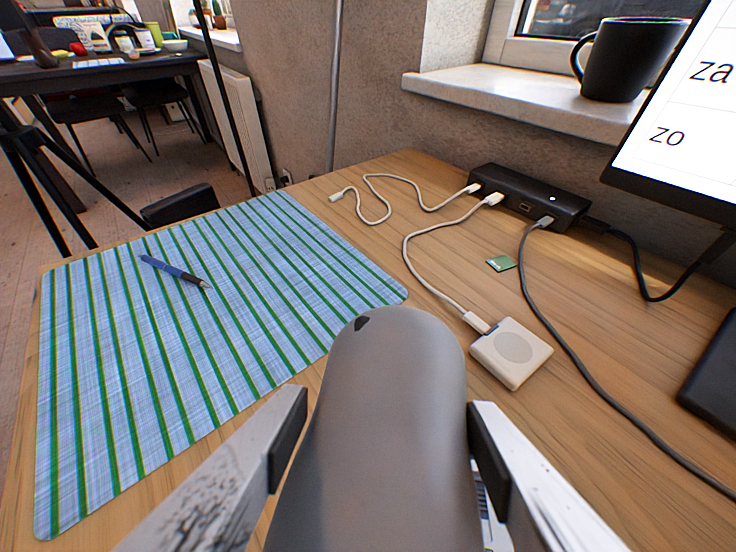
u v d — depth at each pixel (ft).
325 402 0.333
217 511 0.187
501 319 1.050
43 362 0.955
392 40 2.077
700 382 0.830
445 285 1.177
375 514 0.244
